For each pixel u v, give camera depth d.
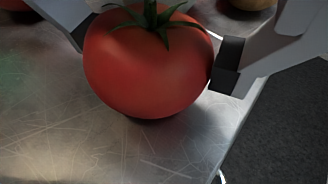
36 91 0.091
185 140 0.081
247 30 0.148
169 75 0.052
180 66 0.053
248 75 0.051
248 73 0.051
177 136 0.082
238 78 0.055
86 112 0.086
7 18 0.129
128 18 0.060
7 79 0.094
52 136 0.077
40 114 0.083
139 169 0.072
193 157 0.077
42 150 0.073
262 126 1.061
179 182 0.070
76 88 0.094
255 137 1.011
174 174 0.072
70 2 0.076
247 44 0.056
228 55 0.057
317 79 1.380
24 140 0.075
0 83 0.092
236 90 0.060
